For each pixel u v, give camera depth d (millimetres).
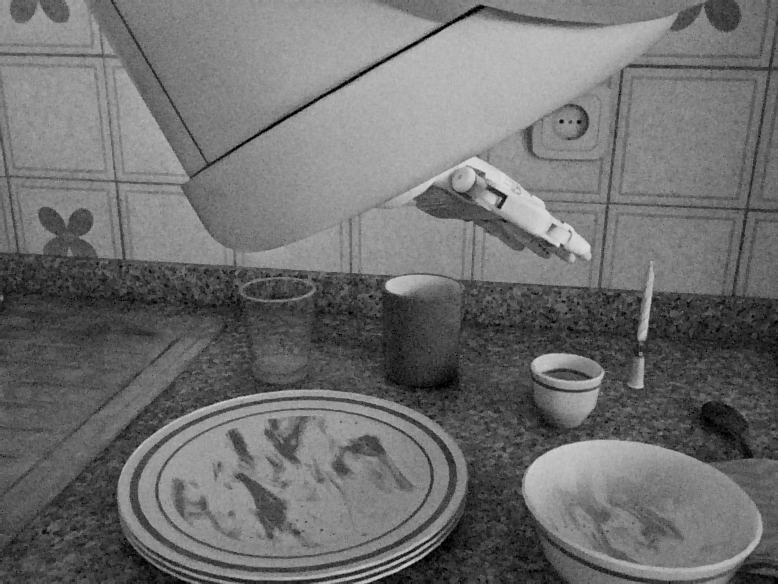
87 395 752
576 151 865
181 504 537
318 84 96
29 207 1007
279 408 663
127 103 941
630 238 895
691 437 681
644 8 89
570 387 662
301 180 100
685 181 865
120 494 532
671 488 525
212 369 805
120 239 1001
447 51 91
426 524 505
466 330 918
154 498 534
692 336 900
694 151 854
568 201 893
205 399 739
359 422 645
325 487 570
